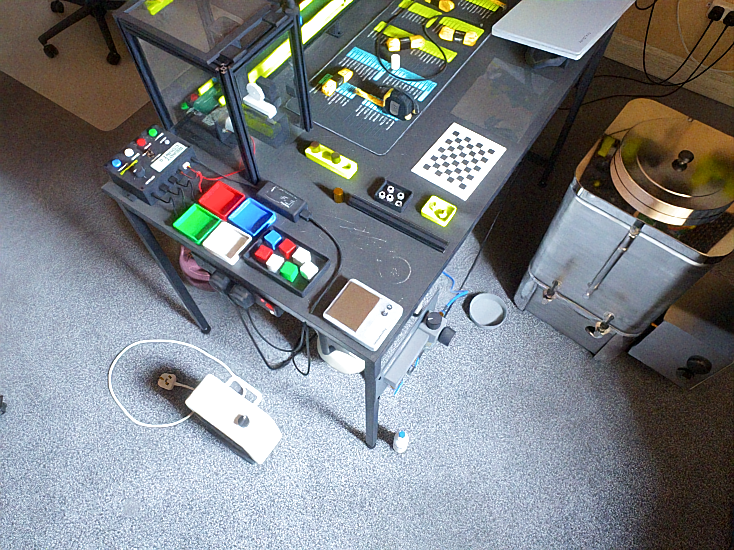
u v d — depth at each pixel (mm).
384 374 1124
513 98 1324
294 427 1673
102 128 2296
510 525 1536
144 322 1849
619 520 1542
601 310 1574
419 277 1075
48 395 1723
